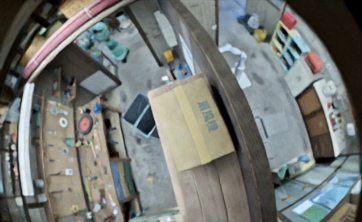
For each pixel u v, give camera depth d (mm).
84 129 2403
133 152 2988
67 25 912
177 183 815
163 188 2658
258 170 490
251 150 516
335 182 712
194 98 717
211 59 637
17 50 1305
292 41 1553
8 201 2116
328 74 1002
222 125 650
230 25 2743
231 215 673
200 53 752
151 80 3150
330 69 903
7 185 2293
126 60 3446
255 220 540
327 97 1118
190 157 675
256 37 2375
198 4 1665
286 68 2120
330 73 939
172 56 2442
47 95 1928
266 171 476
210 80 817
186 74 1723
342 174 614
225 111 720
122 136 3140
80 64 2328
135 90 3240
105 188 2119
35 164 1432
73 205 1759
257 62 2416
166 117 749
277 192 1711
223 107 751
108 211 2036
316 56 1070
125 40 3711
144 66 3288
